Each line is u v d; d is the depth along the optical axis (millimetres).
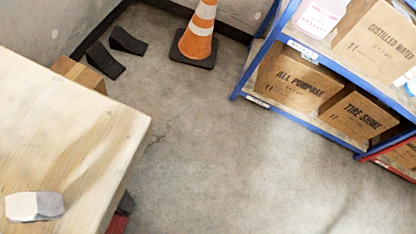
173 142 1122
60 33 919
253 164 1171
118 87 1175
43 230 128
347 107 1082
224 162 1140
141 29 1375
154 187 1011
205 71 1347
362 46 770
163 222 955
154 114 1160
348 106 1074
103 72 1172
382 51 746
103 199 149
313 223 1104
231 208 1050
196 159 1113
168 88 1241
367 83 851
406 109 859
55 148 154
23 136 150
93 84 915
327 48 855
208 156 1134
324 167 1265
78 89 178
